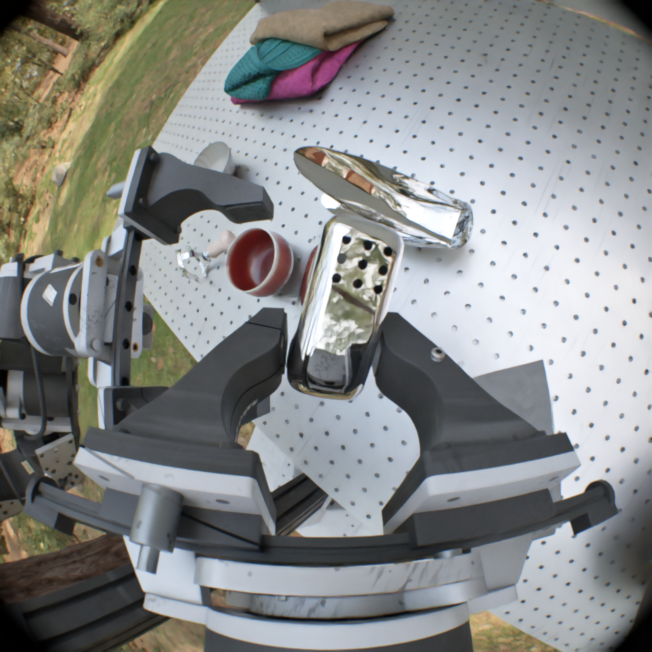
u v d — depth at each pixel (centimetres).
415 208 26.8
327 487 34.3
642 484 17.9
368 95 35.9
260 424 39.4
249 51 37.7
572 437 22.8
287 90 39.0
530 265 26.3
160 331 167.9
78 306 12.5
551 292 25.2
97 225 240.9
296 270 38.6
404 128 33.2
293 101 41.9
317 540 5.9
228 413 8.5
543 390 24.4
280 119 43.0
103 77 387.3
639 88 18.2
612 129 21.1
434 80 31.6
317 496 47.9
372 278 9.3
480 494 5.5
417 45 32.8
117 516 5.2
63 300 11.8
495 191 28.1
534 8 23.9
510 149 27.3
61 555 88.3
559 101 24.1
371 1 37.0
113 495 5.5
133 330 15.8
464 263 29.4
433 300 30.7
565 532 21.3
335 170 24.5
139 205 13.0
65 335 12.2
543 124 25.3
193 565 5.1
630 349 20.7
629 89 19.0
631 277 20.9
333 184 24.7
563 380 24.0
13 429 18.2
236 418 9.4
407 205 26.9
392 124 34.0
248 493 5.1
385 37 35.3
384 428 32.3
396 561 5.8
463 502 5.8
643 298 20.2
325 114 38.8
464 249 29.5
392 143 33.9
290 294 38.7
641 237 20.3
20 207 520.5
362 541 5.9
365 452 32.6
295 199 39.6
